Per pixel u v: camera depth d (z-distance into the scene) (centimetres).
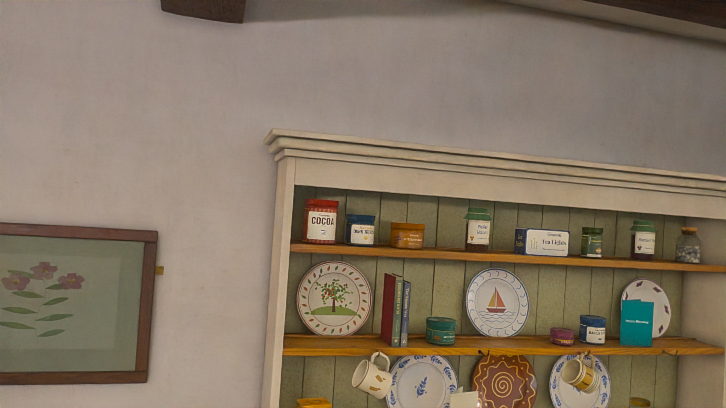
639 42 208.4
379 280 175.7
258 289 170.2
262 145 170.6
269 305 164.0
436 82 186.1
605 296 198.6
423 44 184.9
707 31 207.5
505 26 193.2
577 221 195.4
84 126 157.1
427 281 180.1
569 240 194.5
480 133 190.5
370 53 179.9
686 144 214.3
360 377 154.4
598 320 179.4
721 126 218.9
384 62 181.2
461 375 183.3
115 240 157.4
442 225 181.5
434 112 185.9
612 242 199.4
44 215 154.3
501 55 192.7
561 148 199.2
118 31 159.5
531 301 190.4
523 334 189.6
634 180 175.0
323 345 154.5
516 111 194.3
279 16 172.0
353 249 154.0
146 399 161.5
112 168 159.1
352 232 157.7
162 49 162.7
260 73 170.4
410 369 177.9
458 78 188.3
